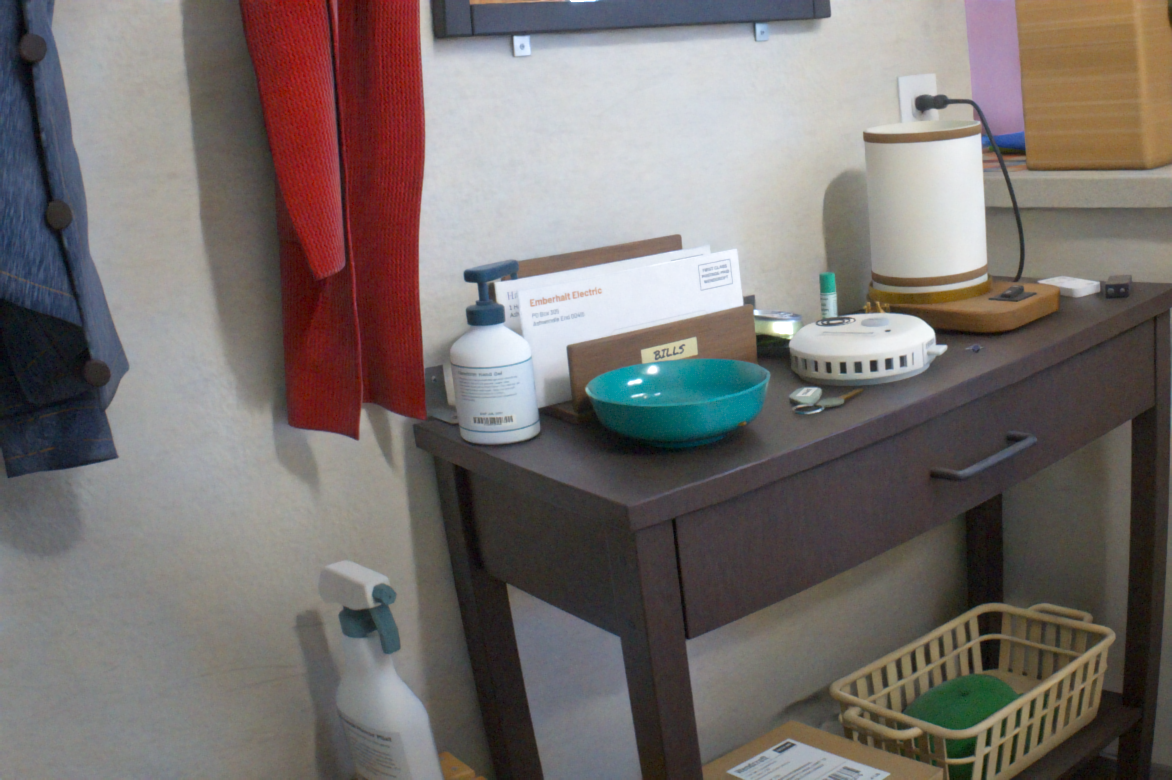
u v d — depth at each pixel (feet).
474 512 3.223
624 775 3.678
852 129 4.711
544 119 3.787
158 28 2.972
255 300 3.082
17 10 2.259
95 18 2.849
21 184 2.185
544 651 3.548
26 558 2.483
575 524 2.865
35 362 2.305
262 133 3.154
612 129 3.958
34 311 2.328
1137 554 4.289
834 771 3.571
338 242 2.844
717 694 4.003
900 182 4.199
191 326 2.943
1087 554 4.776
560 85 3.838
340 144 2.922
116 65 2.880
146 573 2.719
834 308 4.177
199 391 2.930
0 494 2.473
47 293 2.172
